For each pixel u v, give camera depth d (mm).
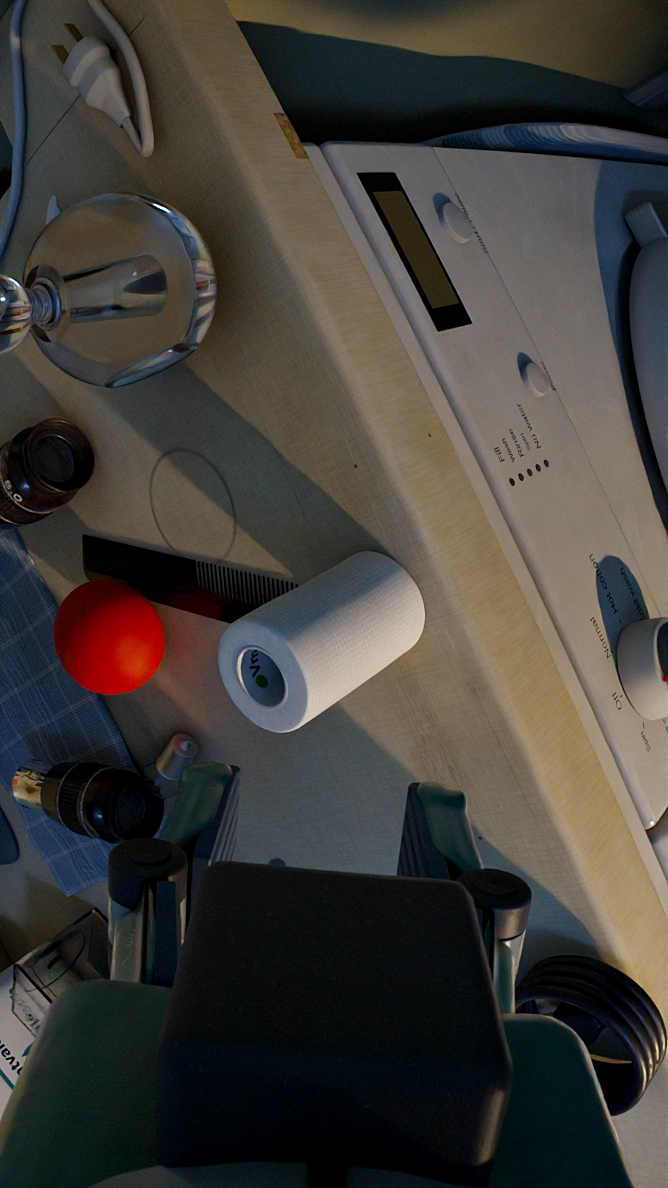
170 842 179
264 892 102
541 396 509
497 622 386
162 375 431
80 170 419
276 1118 77
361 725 430
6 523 487
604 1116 101
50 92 414
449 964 92
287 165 381
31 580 554
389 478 374
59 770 552
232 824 208
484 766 395
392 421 377
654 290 619
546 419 505
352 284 386
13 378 502
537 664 397
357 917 99
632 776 467
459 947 95
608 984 372
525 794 387
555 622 463
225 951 90
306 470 398
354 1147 78
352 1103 77
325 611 347
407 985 88
